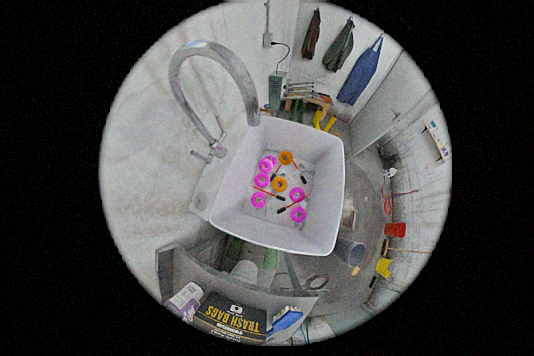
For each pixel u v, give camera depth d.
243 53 0.249
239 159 0.416
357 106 1.294
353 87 0.966
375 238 0.913
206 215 0.277
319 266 0.825
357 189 1.224
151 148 0.121
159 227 0.149
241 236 0.266
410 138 0.807
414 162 0.733
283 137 0.567
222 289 0.148
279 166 0.680
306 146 0.577
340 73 0.913
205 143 0.328
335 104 1.496
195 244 0.331
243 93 0.101
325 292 0.630
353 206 1.123
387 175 1.338
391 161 1.228
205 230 0.426
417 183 0.627
